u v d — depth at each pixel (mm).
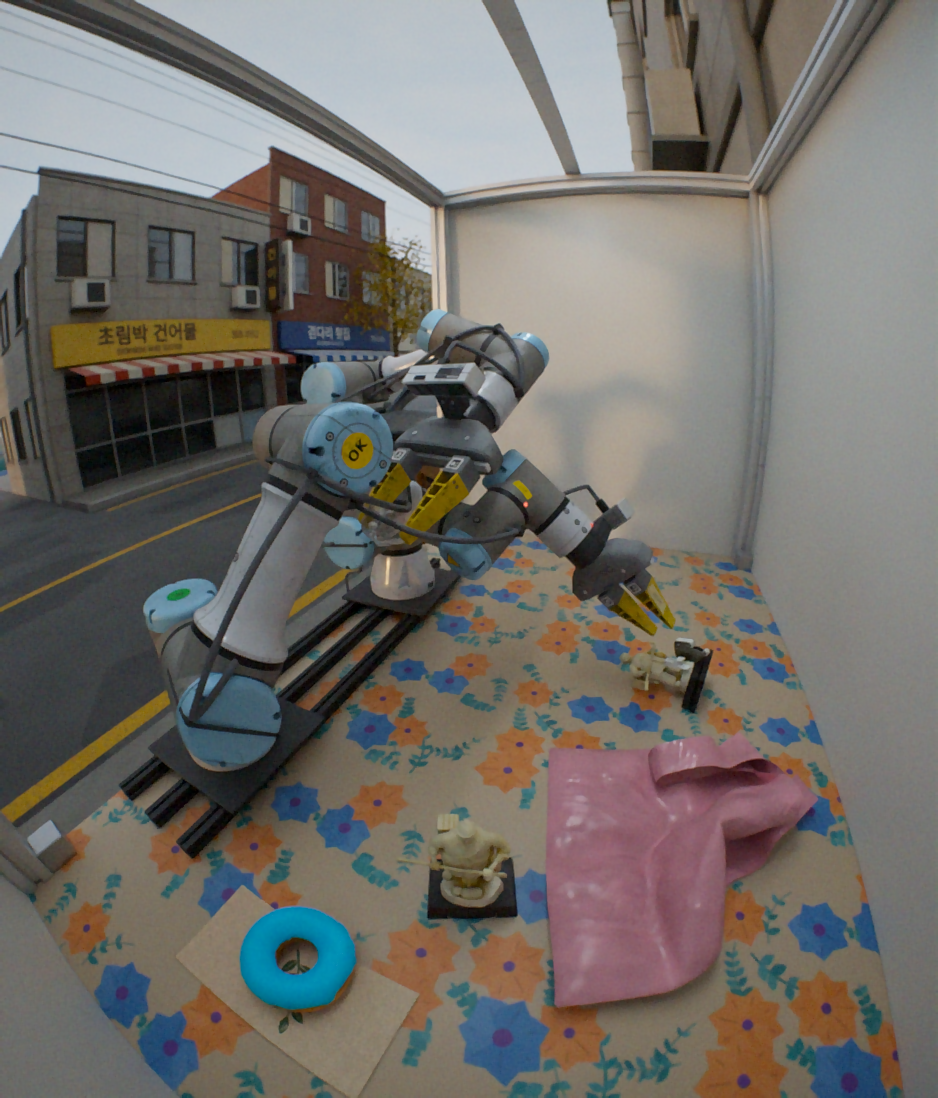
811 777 357
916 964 113
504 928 271
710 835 270
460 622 769
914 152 177
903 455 306
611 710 533
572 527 503
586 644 684
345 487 316
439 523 507
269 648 315
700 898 231
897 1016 98
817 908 217
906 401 293
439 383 409
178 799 362
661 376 902
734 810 283
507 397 466
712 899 226
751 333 778
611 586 519
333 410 305
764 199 617
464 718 540
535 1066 155
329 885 308
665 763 393
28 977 101
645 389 928
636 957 211
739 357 810
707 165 1694
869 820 251
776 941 204
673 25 1736
